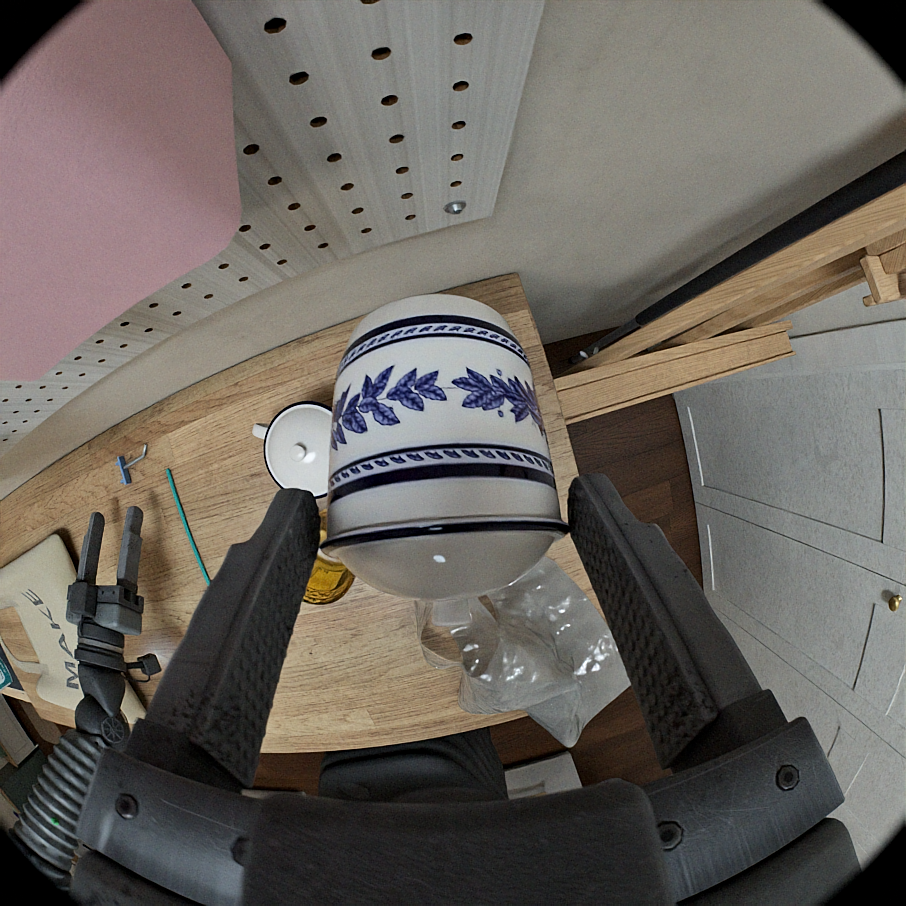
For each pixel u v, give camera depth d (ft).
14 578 1.302
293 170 0.419
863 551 1.812
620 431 4.491
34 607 1.465
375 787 1.707
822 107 0.333
